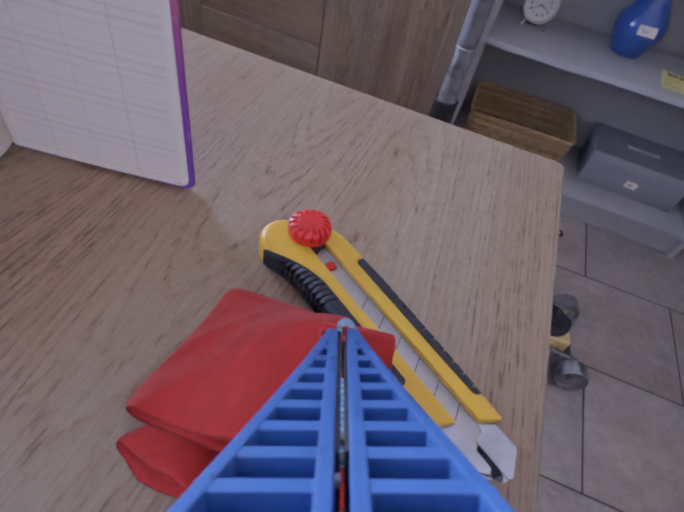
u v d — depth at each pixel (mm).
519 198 349
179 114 255
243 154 330
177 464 182
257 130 351
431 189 339
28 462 183
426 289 275
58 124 275
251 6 1393
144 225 272
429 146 375
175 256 261
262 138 346
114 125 268
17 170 284
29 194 273
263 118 363
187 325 234
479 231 317
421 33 1268
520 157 387
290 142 348
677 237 1474
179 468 181
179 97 247
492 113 1727
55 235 257
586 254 1476
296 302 254
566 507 949
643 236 1535
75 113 266
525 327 269
